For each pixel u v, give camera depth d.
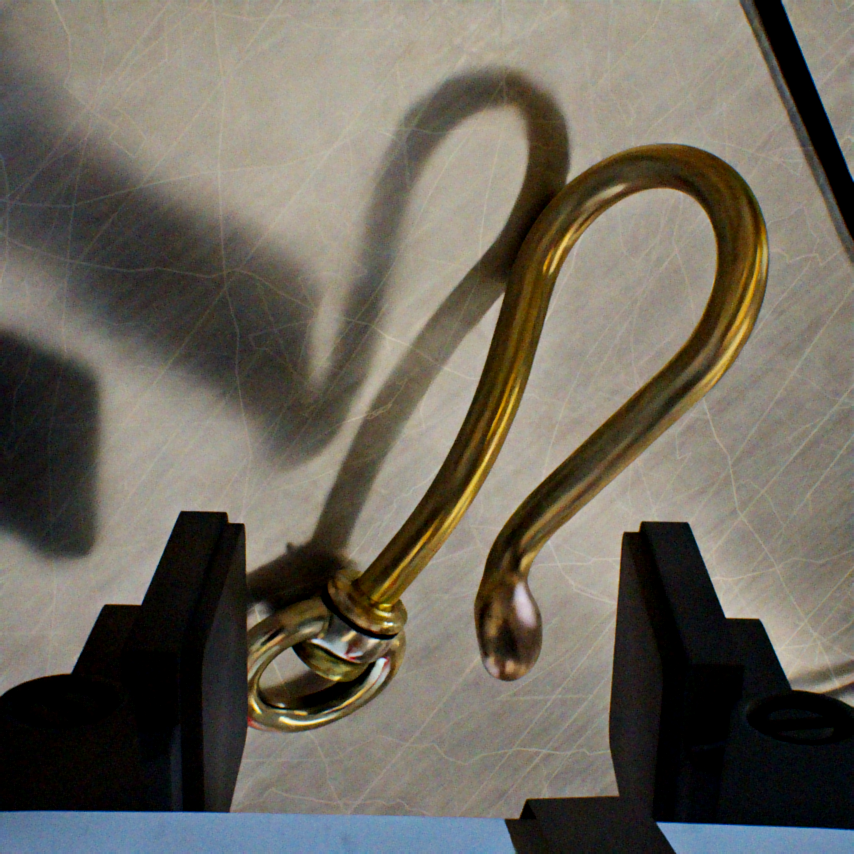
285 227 0.201
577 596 0.260
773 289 0.250
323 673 0.225
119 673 0.166
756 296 0.191
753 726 0.151
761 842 0.117
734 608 0.282
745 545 0.276
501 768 0.271
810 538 0.284
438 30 0.199
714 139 0.230
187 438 0.208
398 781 0.260
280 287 0.205
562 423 0.241
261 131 0.193
